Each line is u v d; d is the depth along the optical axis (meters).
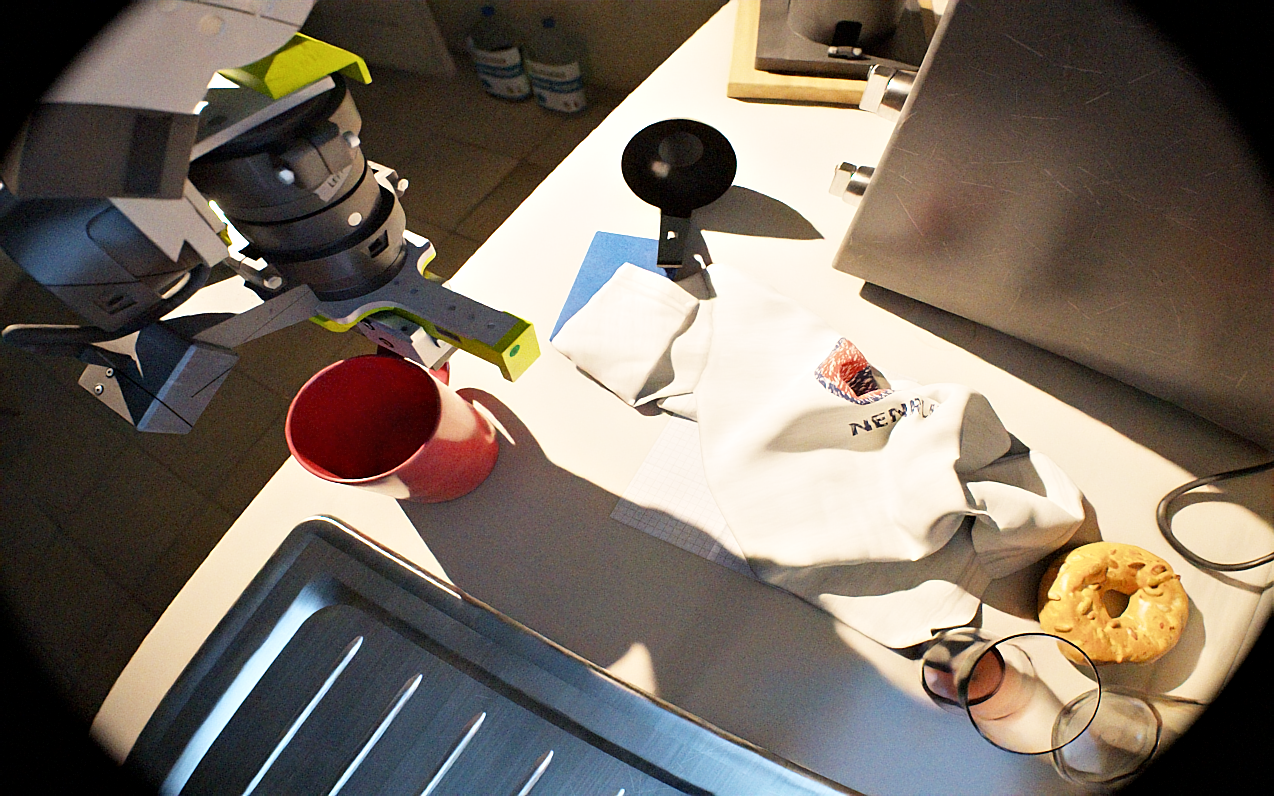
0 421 1.451
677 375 0.376
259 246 0.206
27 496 1.348
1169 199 0.213
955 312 0.365
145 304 0.166
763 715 0.302
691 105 0.483
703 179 0.437
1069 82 0.192
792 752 0.293
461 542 0.352
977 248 0.302
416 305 0.243
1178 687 0.282
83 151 0.116
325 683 0.324
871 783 0.283
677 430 0.369
